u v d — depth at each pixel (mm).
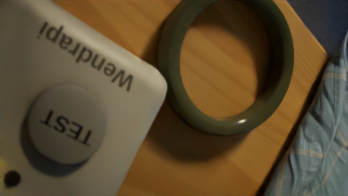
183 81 145
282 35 165
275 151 183
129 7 127
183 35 131
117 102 93
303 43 192
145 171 135
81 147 82
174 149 143
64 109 79
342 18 1482
